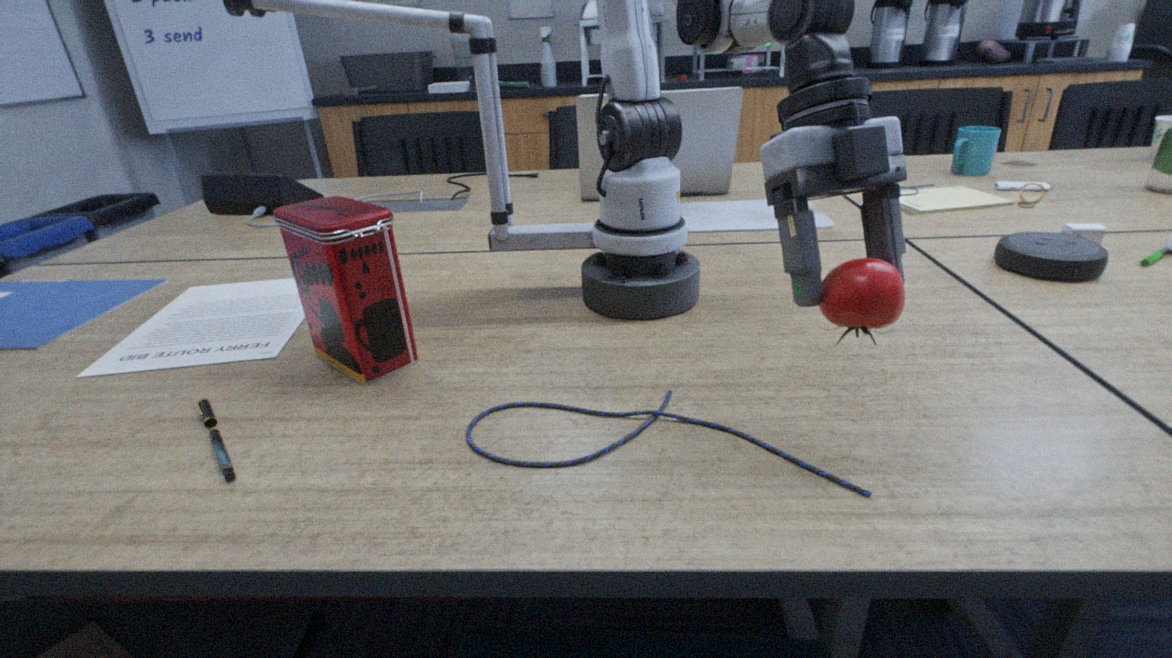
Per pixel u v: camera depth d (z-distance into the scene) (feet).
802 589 1.318
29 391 2.161
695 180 4.203
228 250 3.606
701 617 3.996
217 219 4.298
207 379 2.181
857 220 3.570
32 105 7.422
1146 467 1.537
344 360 2.114
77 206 7.807
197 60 8.469
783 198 1.536
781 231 1.576
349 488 1.605
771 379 2.004
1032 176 4.340
